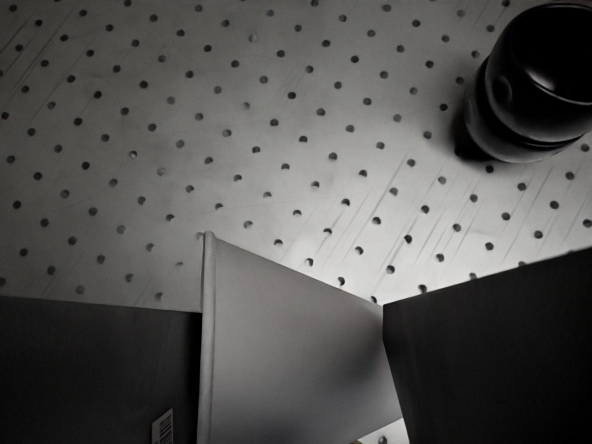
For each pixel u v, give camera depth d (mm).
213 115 340
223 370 94
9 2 361
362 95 340
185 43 351
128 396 60
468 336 51
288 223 324
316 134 335
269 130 337
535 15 256
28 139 340
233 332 98
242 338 98
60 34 355
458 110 336
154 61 349
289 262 319
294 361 103
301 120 338
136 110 342
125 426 59
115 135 339
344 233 322
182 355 86
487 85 263
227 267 108
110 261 322
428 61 345
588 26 259
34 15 358
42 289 319
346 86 342
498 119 268
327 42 352
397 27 350
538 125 246
